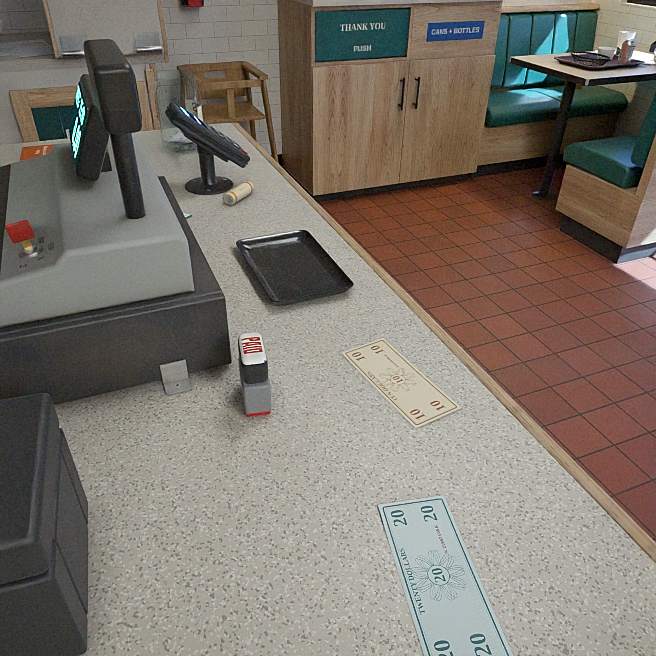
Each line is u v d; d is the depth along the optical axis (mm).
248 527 525
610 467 1764
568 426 1906
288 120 3416
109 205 670
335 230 1041
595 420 1932
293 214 1092
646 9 3583
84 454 594
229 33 3171
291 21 3045
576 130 3842
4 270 584
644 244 2838
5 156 1335
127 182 616
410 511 540
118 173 614
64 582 396
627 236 2731
